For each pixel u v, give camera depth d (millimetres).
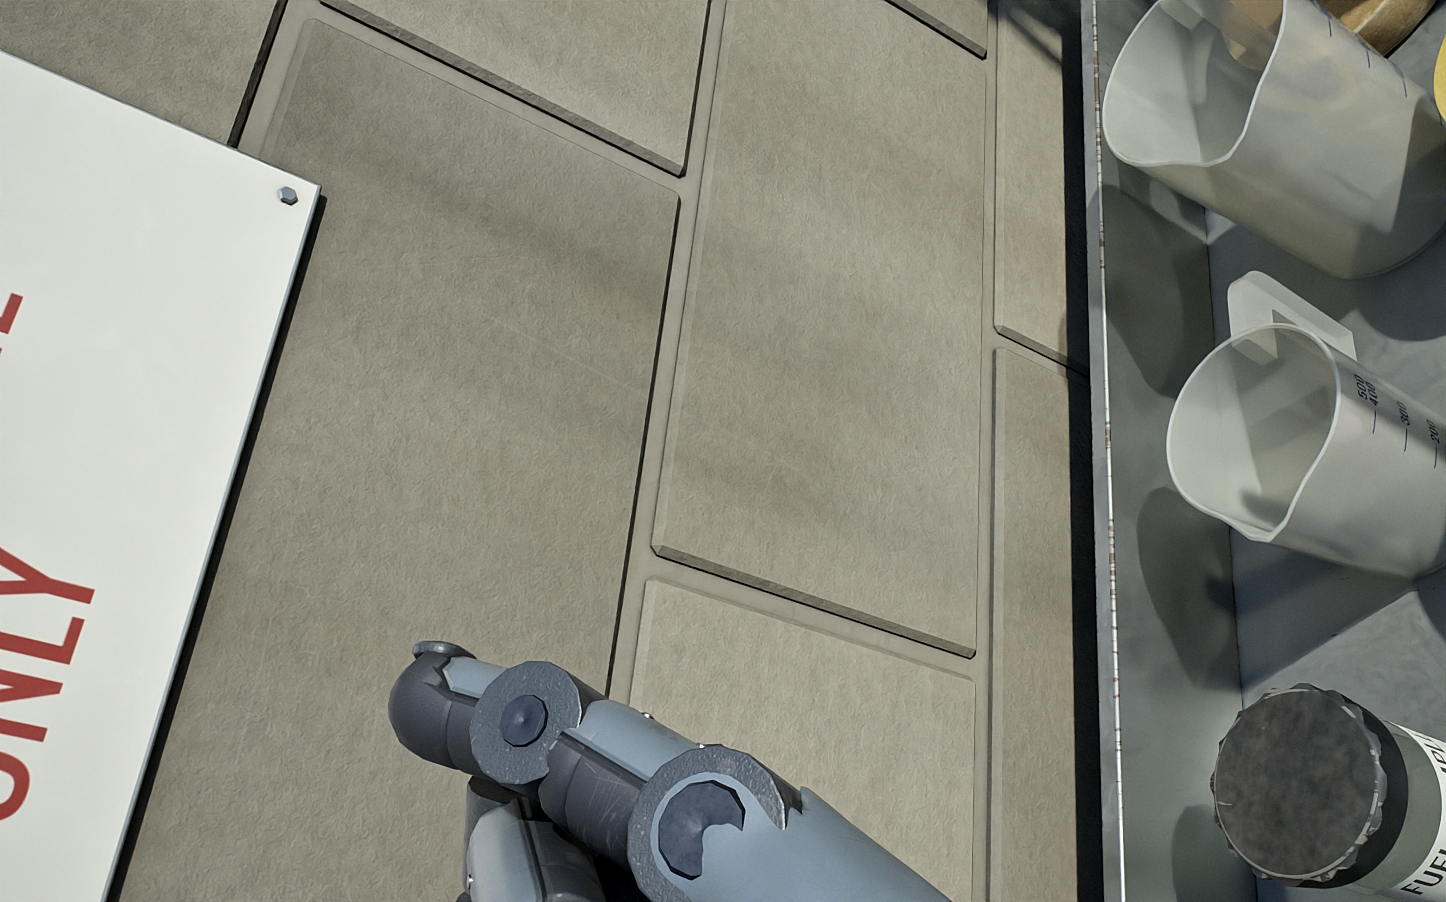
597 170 620
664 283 620
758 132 690
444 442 528
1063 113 859
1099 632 612
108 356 459
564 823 185
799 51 730
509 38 616
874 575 632
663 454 591
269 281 502
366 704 475
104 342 460
